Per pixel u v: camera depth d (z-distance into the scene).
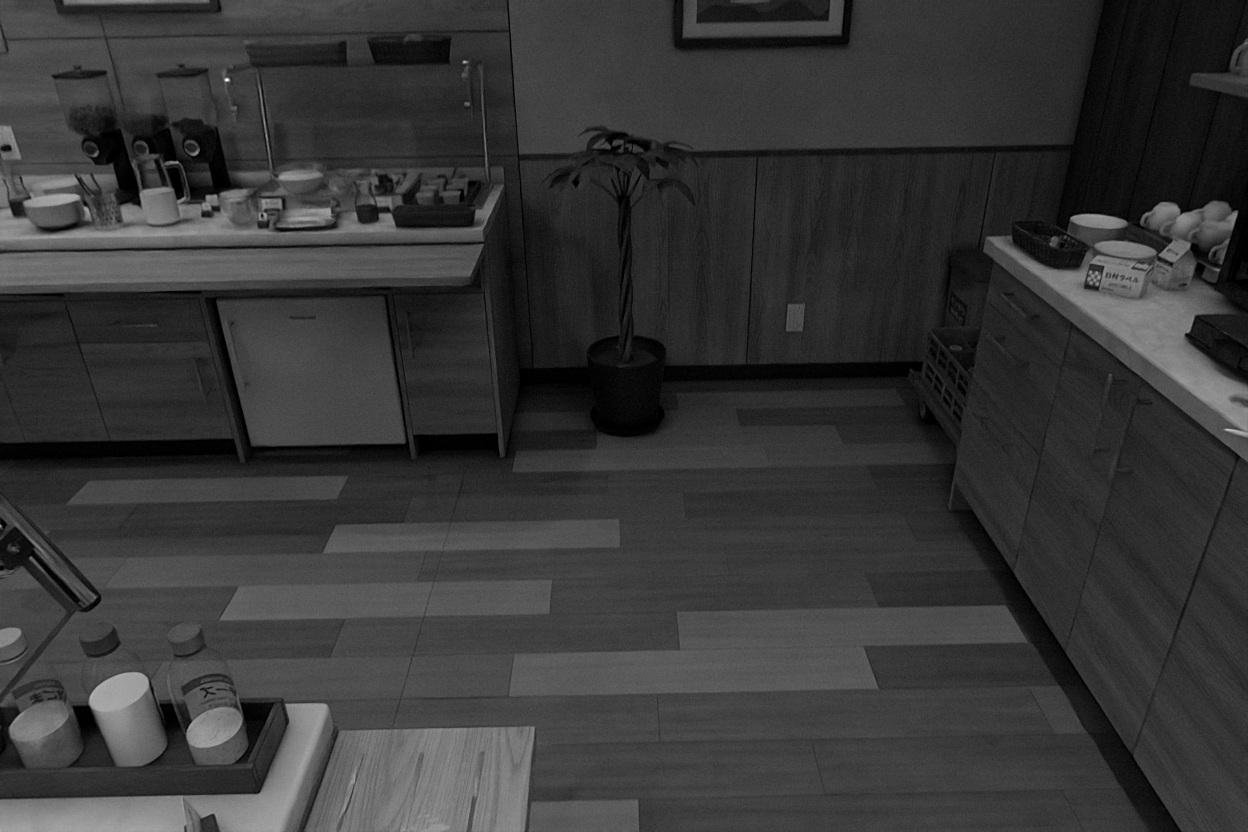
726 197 3.399
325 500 2.967
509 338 3.404
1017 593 2.486
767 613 2.426
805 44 3.130
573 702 2.148
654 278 3.546
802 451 3.211
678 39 3.115
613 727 2.076
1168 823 1.827
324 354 3.047
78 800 0.965
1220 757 1.577
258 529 2.822
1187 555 1.658
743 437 3.310
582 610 2.449
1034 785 1.915
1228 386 1.603
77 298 2.900
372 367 3.072
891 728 2.061
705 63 3.174
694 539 2.738
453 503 2.939
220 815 0.945
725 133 3.288
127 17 3.079
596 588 2.533
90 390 3.055
